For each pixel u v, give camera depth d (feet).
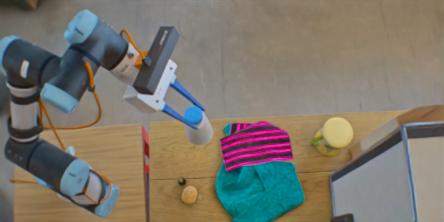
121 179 3.760
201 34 6.984
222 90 6.656
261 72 6.753
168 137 3.837
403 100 6.587
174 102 6.595
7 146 2.413
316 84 6.682
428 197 2.029
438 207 2.012
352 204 3.087
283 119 3.886
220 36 6.969
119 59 2.181
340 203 3.416
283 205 3.550
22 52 2.037
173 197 3.659
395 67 6.781
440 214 1.999
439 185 2.050
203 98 6.614
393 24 7.056
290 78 6.717
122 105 6.585
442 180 2.059
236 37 6.961
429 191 2.040
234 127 3.782
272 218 3.542
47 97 1.962
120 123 6.488
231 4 7.174
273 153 3.728
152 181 3.706
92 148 3.855
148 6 7.176
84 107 6.578
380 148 2.467
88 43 2.049
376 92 6.634
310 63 6.802
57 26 7.077
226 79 6.716
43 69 2.006
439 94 6.620
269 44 6.917
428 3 7.221
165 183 3.700
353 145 3.684
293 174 3.587
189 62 6.817
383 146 2.417
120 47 2.169
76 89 2.022
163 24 7.054
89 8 7.185
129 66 2.225
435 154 2.106
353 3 7.190
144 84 2.046
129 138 3.885
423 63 6.808
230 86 6.677
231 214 3.592
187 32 6.998
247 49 6.888
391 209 2.321
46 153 2.403
